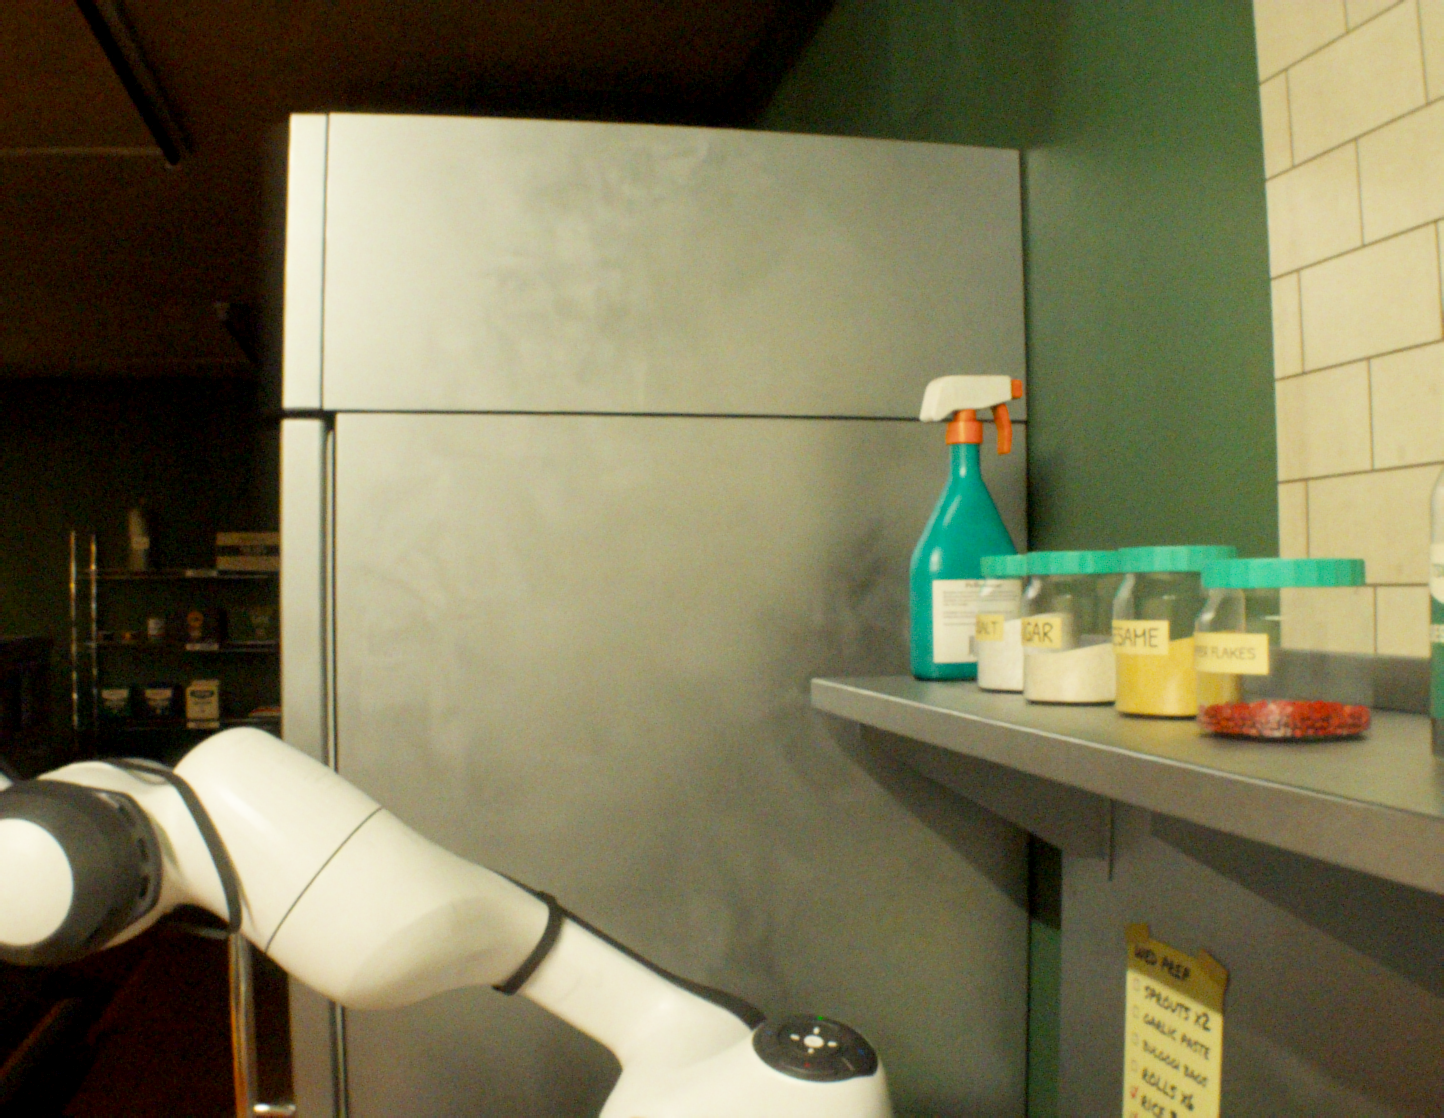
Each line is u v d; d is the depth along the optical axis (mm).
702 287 1377
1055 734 777
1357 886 753
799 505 1392
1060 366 1373
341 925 760
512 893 855
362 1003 785
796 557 1390
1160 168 1170
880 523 1408
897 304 1417
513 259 1341
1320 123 944
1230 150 1061
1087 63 1297
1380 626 893
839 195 1407
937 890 1413
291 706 1293
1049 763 782
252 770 783
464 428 1328
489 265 1336
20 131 2937
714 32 2550
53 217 3663
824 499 1397
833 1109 738
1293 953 980
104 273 4362
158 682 6290
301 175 1302
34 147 3045
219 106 2864
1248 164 1037
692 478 1371
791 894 1382
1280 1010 993
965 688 1125
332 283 1306
